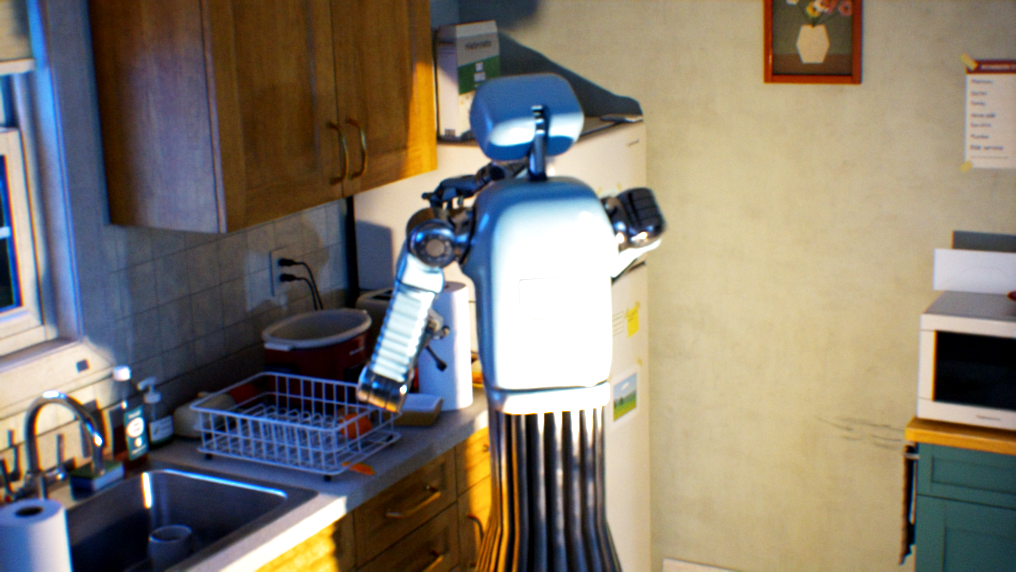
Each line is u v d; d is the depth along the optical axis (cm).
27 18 292.7
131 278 320.5
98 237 309.6
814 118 387.1
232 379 351.9
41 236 305.9
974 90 365.4
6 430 293.2
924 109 372.7
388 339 270.1
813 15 380.2
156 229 326.0
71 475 296.7
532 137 259.7
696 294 415.4
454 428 325.8
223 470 305.3
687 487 431.2
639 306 407.6
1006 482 341.6
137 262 321.7
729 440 421.0
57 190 302.5
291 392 334.3
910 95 373.6
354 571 300.5
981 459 342.4
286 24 310.2
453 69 366.6
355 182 337.4
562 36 417.1
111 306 314.3
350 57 331.3
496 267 257.5
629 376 405.9
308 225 375.2
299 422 303.4
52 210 304.5
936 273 363.3
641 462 419.0
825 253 394.2
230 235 348.5
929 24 367.2
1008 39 359.0
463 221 261.0
